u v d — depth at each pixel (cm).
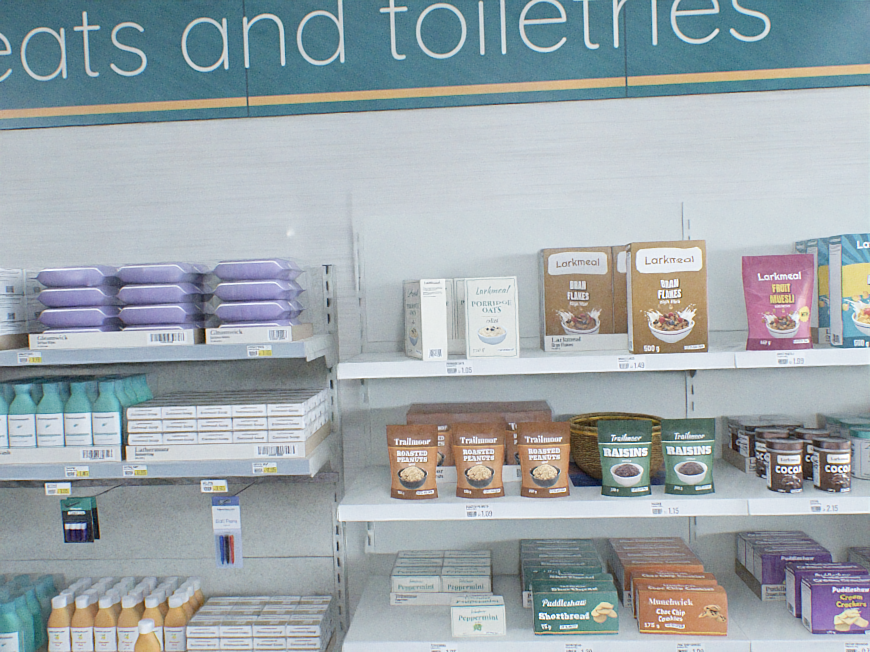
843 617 175.2
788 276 182.0
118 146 224.7
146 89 222.0
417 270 219.3
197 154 223.2
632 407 216.7
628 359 179.4
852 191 211.4
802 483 176.2
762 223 212.4
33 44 223.7
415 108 217.6
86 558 224.0
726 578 211.5
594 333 201.3
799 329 181.1
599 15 212.7
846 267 179.3
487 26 214.8
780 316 181.0
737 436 206.4
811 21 209.0
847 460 174.3
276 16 218.7
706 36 211.0
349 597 225.4
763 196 213.1
